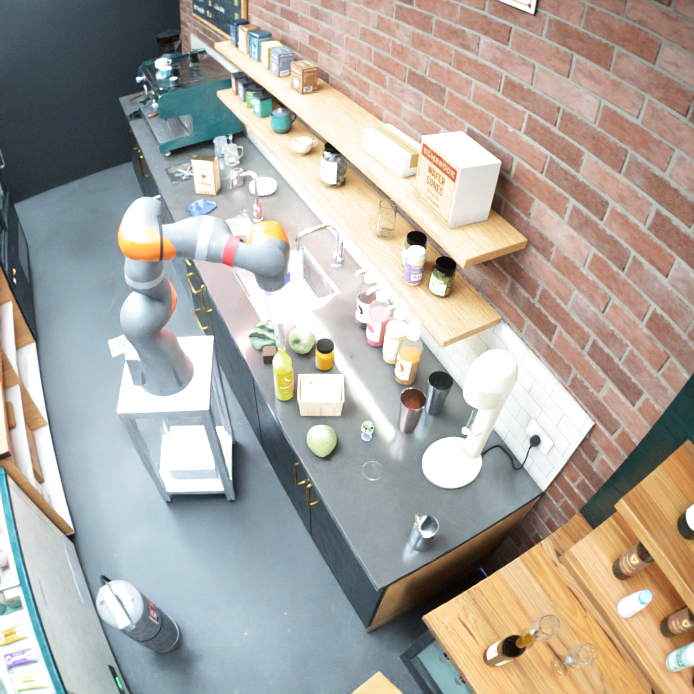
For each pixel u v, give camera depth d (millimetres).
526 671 1366
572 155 1215
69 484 2621
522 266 1559
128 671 2009
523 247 1485
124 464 2745
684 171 934
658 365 1195
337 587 2411
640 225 1111
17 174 4168
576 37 1025
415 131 1776
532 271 1524
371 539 1677
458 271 1871
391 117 1864
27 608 1392
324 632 2256
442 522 1728
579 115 1139
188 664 2082
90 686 1485
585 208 1252
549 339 1559
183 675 2042
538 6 1071
